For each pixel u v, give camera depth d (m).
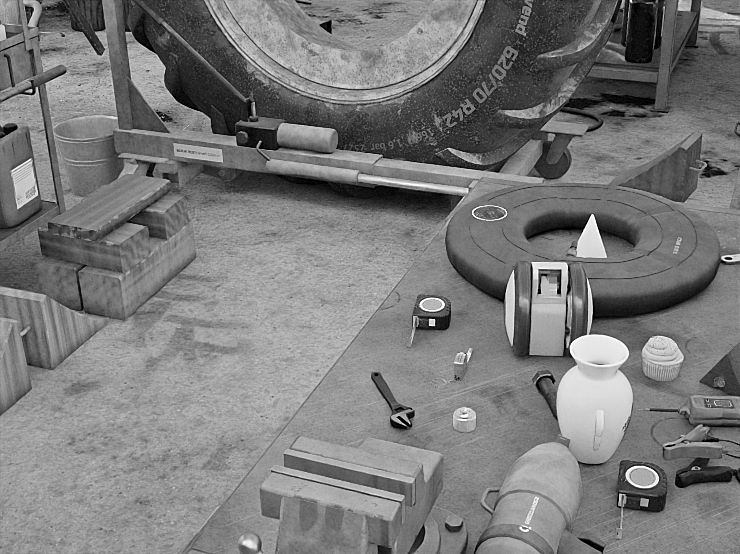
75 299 3.404
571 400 1.420
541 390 1.614
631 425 1.549
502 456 1.490
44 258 3.420
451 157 3.772
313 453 1.191
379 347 1.751
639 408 1.586
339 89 3.928
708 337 1.760
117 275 3.307
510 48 3.520
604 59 5.094
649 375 1.655
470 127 3.702
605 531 1.351
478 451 1.501
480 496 1.416
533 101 3.611
